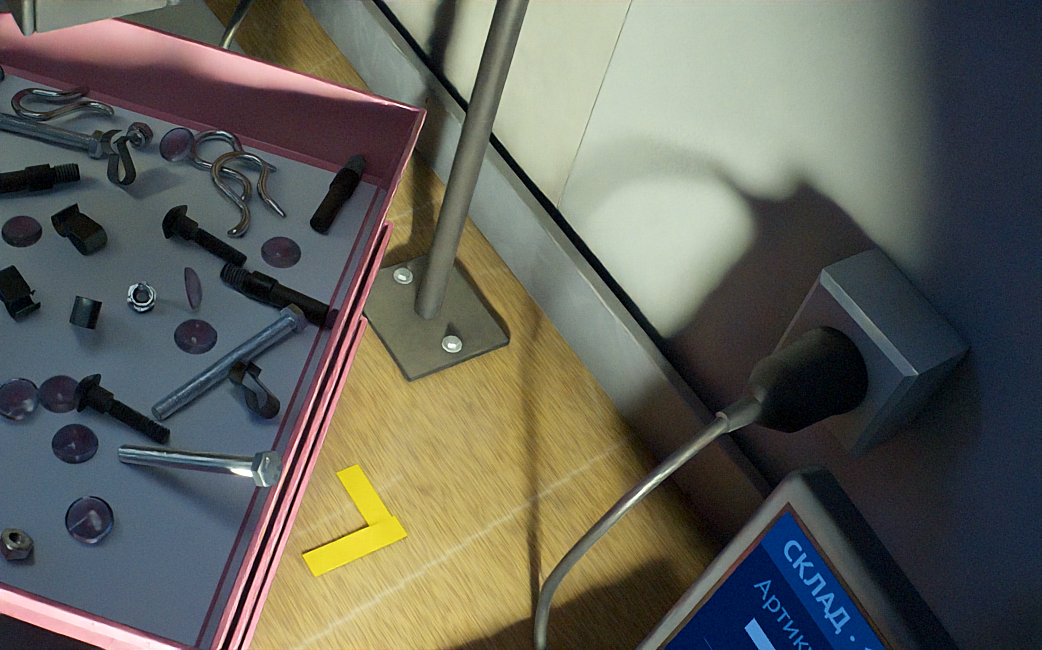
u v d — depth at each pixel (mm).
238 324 583
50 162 620
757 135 687
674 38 718
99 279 580
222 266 604
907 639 487
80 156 628
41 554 484
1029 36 528
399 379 808
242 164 651
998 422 607
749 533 548
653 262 797
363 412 785
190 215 620
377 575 713
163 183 629
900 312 610
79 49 648
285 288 590
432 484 763
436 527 744
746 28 669
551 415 819
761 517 541
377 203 625
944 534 658
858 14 603
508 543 748
